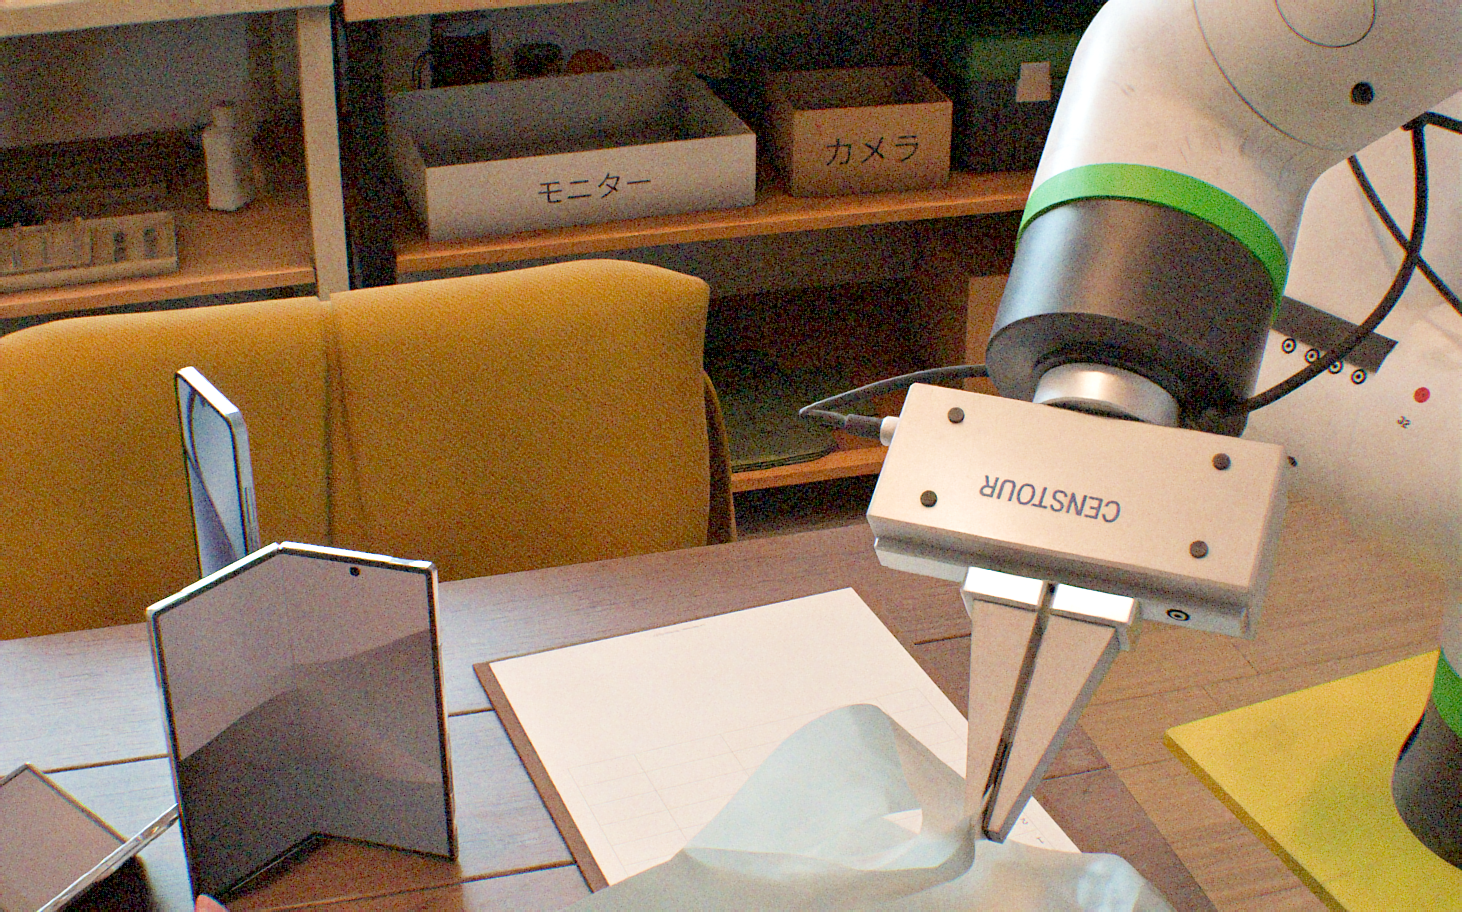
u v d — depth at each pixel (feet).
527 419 4.255
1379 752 3.622
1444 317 3.316
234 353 4.056
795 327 9.782
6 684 3.455
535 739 3.323
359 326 4.131
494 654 3.570
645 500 4.337
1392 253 3.371
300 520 4.240
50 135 9.016
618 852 3.064
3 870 2.939
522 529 4.366
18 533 3.972
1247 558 2.227
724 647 3.572
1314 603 8.200
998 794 2.212
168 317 4.059
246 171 8.041
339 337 4.120
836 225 8.042
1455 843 3.314
